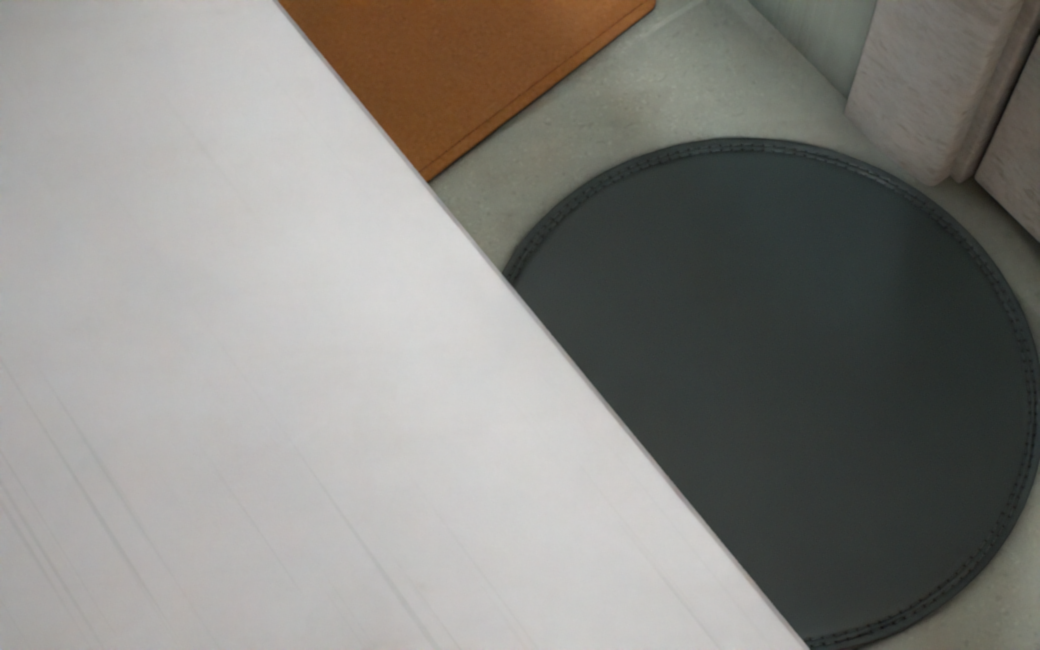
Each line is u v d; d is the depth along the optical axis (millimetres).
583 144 662
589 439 352
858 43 637
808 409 603
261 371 361
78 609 337
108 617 336
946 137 618
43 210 380
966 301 621
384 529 344
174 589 339
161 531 344
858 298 623
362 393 358
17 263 374
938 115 611
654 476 348
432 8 690
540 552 341
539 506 345
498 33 683
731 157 652
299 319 366
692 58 680
